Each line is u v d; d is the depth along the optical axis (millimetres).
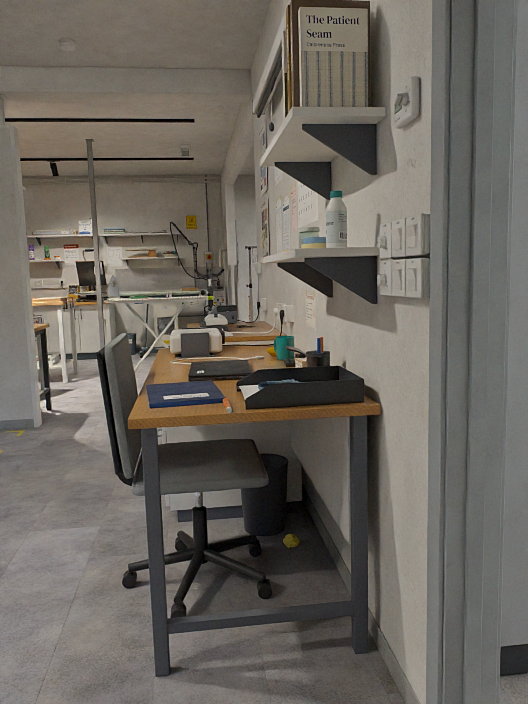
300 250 1459
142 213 8486
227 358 2536
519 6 1344
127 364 2006
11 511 2806
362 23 1436
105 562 2273
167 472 1902
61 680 1609
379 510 1646
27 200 8266
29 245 8206
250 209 8674
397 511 1495
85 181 8331
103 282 8331
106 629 1837
